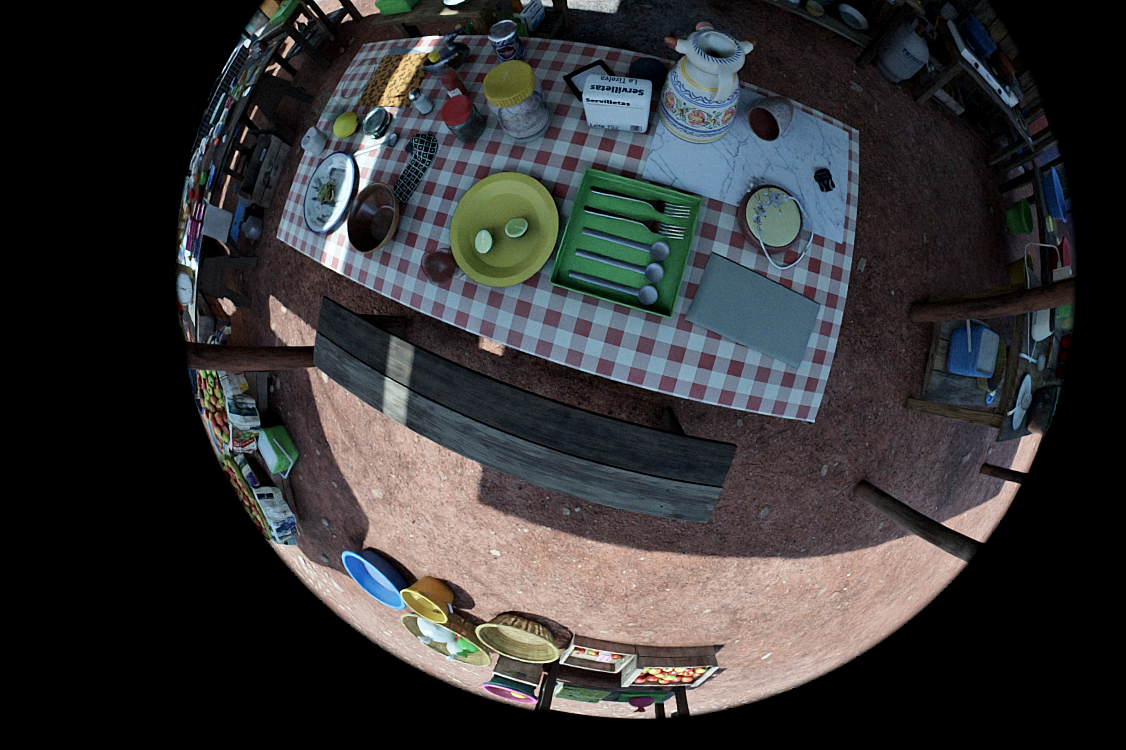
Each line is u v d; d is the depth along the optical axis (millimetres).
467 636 963
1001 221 1514
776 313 695
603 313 699
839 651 1003
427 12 820
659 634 1185
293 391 1355
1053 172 828
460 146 746
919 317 1348
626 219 708
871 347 1414
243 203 1406
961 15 973
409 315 1427
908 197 1514
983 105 1577
